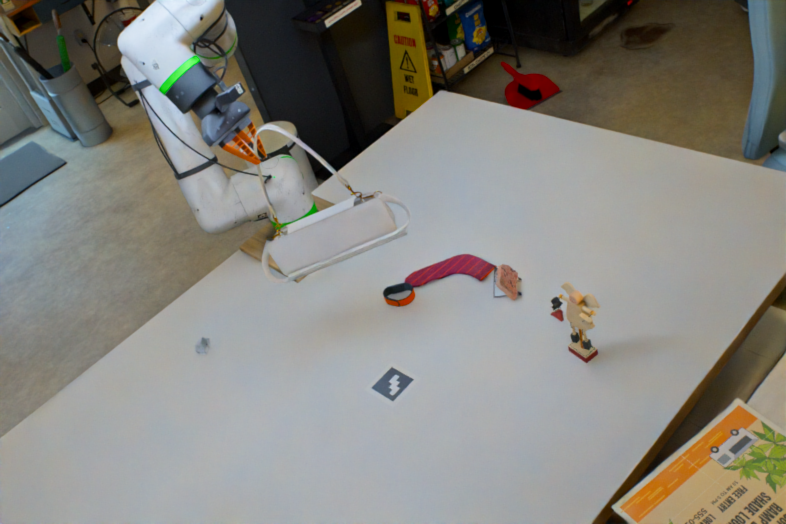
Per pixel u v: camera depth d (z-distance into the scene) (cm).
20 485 179.0
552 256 185.8
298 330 191.7
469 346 171.8
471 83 401.3
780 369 123.6
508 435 151.6
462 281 188.2
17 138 517.3
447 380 166.4
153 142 455.5
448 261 194.2
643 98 347.4
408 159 235.3
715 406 196.1
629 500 114.4
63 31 507.8
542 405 154.6
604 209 193.1
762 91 207.9
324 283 202.5
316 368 180.2
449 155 230.6
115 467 174.8
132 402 189.3
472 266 190.3
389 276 197.2
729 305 160.0
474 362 168.0
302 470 159.4
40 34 498.9
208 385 186.2
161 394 188.5
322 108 367.5
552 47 392.9
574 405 152.5
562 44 386.6
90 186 436.2
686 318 160.7
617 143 211.8
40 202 439.0
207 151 198.7
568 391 155.4
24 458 185.3
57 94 451.4
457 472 148.7
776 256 166.2
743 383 198.8
